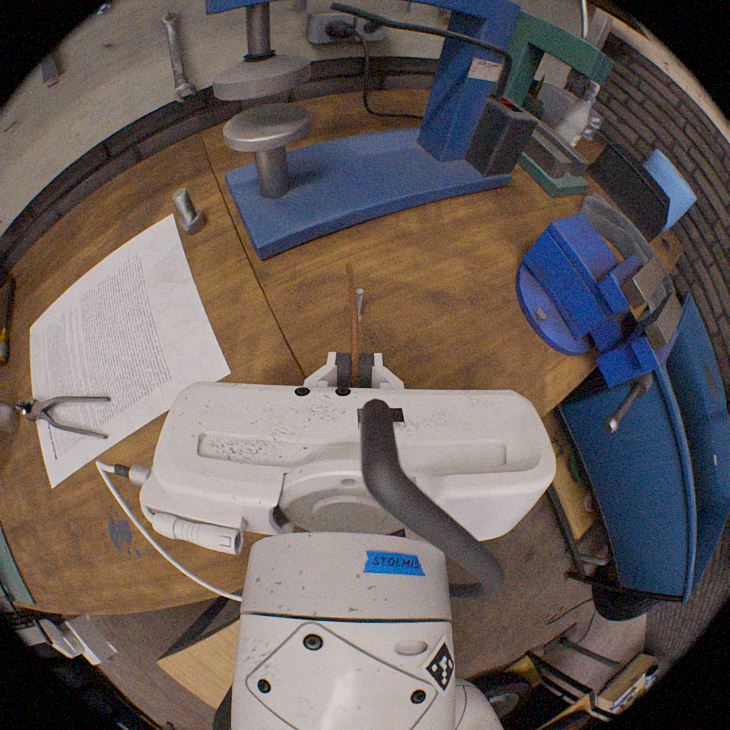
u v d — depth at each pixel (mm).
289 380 293
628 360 245
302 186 336
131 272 315
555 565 1019
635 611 515
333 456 132
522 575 1006
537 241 300
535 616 924
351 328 202
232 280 322
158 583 210
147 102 284
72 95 143
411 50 409
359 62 428
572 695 398
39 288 297
